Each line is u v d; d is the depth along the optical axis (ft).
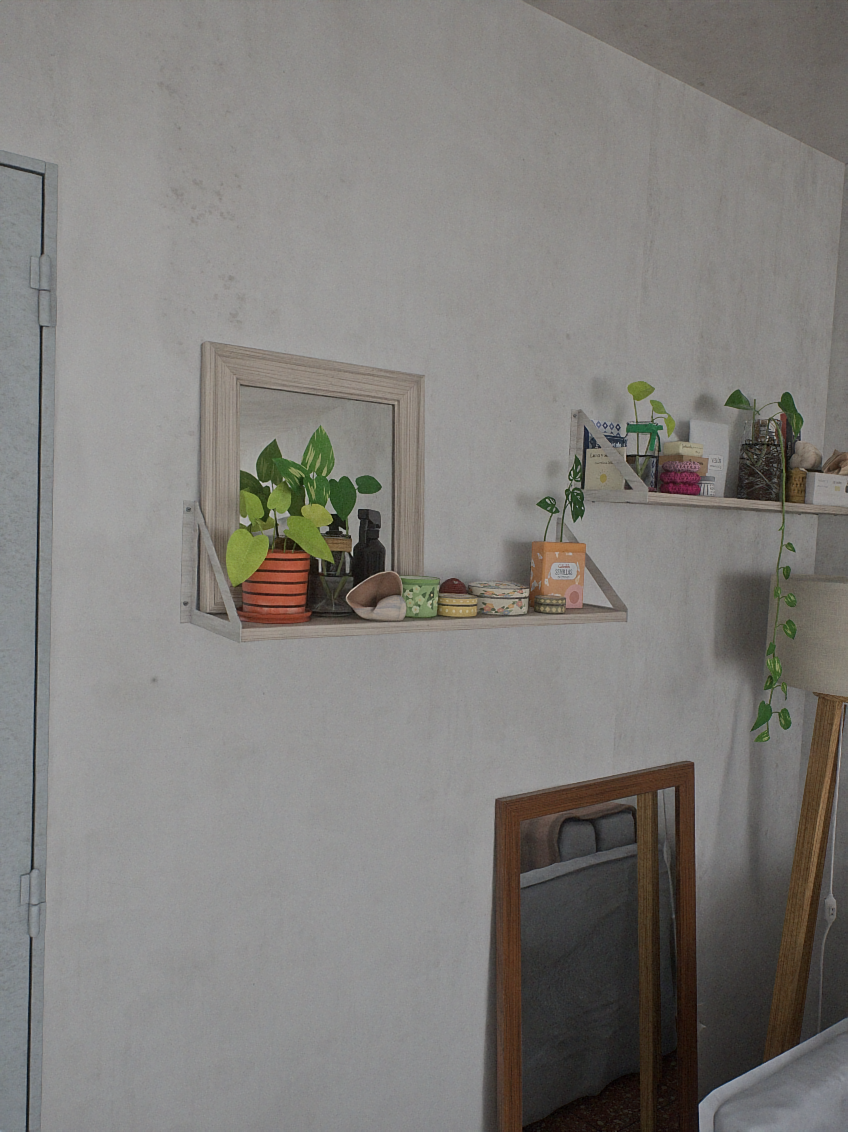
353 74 4.550
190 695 4.299
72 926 4.056
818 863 6.577
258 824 4.572
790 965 6.118
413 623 4.238
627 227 5.813
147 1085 4.331
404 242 4.811
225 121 4.176
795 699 7.439
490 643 5.403
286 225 4.399
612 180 5.698
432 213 4.903
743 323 6.617
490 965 5.617
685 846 6.492
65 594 3.921
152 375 4.069
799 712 7.491
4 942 3.882
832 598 5.737
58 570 3.895
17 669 3.823
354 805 4.912
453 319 5.045
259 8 4.230
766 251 6.711
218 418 4.171
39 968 3.969
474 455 5.214
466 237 5.053
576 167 5.506
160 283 4.057
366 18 4.569
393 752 5.040
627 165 5.767
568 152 5.457
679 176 6.070
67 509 3.897
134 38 3.907
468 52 4.959
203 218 4.151
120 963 4.202
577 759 5.938
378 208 4.699
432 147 4.869
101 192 3.876
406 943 5.205
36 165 3.702
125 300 3.972
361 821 4.948
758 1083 4.615
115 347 3.962
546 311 5.456
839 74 5.826
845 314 7.221
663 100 5.916
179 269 4.103
